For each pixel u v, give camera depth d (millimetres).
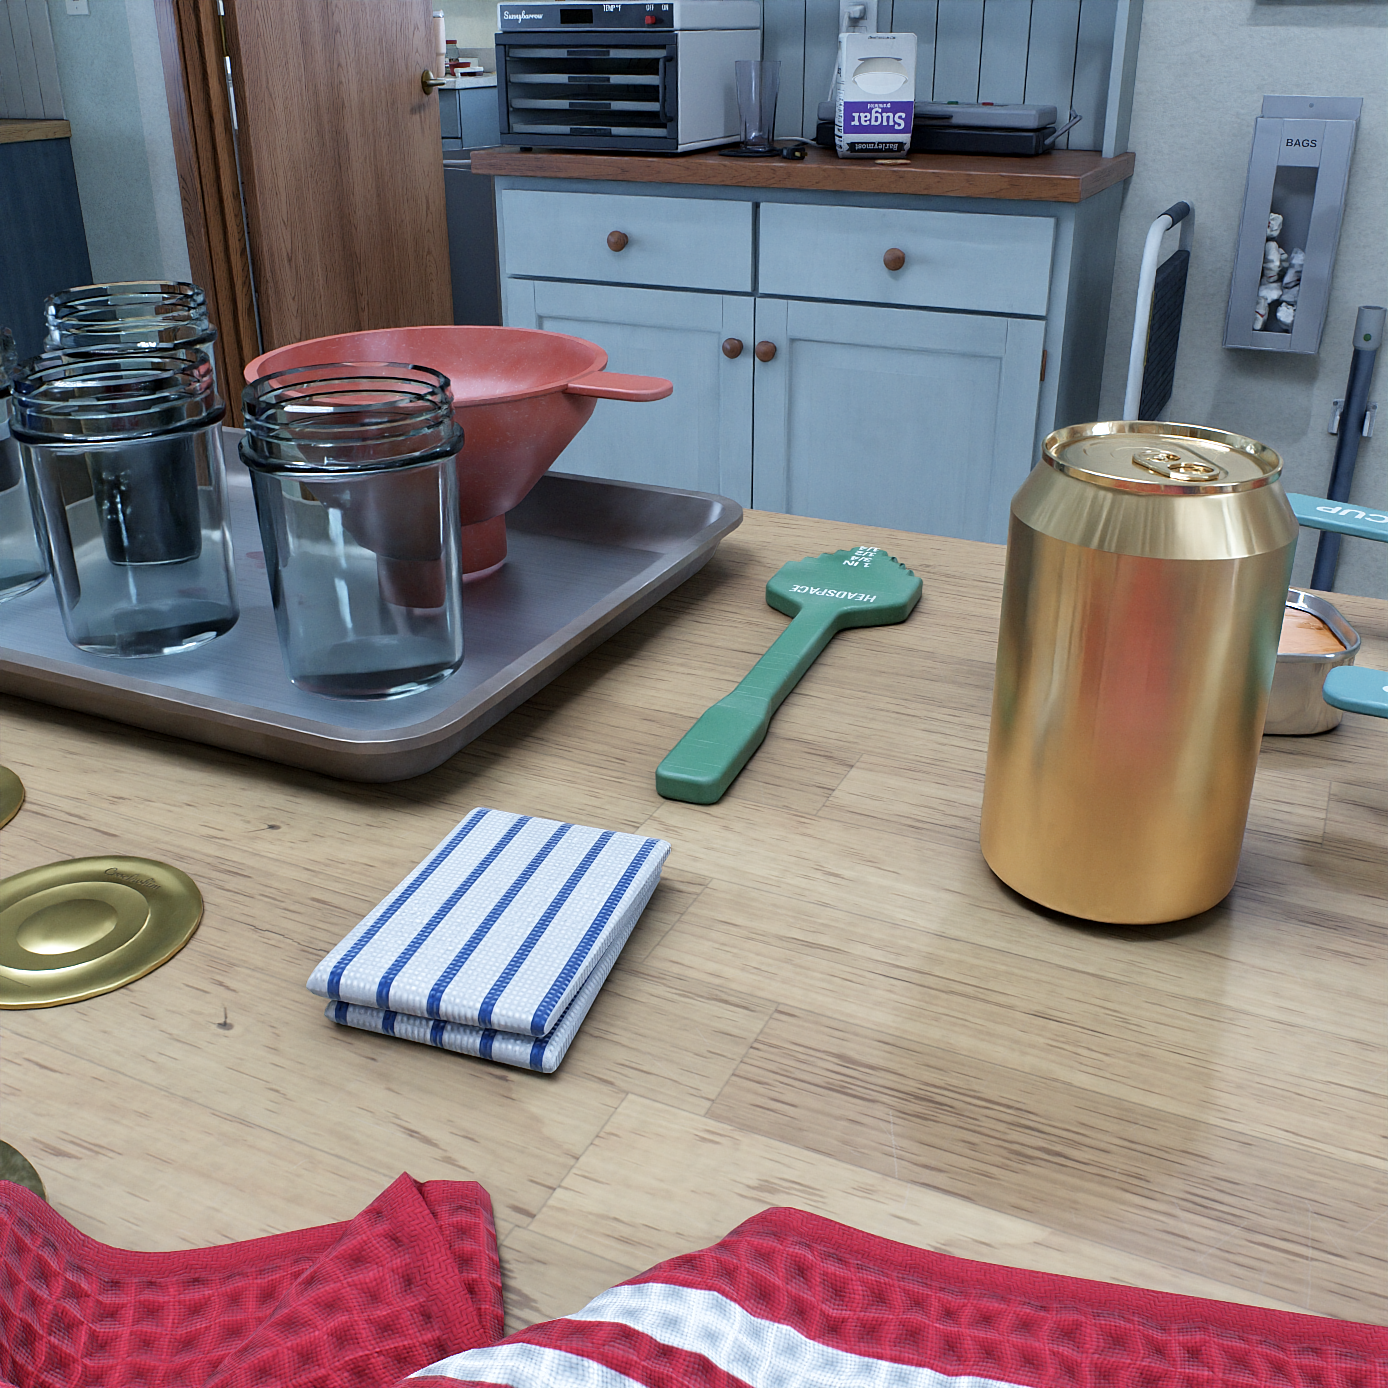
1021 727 349
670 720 467
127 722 459
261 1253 262
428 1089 306
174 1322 247
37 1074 311
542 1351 223
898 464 2386
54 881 378
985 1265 259
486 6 6051
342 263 3799
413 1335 232
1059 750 341
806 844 397
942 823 407
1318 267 2287
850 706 476
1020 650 344
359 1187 281
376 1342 230
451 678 494
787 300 2360
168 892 374
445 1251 244
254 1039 322
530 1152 289
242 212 3443
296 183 3555
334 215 3733
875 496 2426
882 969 345
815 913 366
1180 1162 286
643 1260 264
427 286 4246
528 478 559
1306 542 2559
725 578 584
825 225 2283
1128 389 2166
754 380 2447
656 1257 265
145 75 3259
